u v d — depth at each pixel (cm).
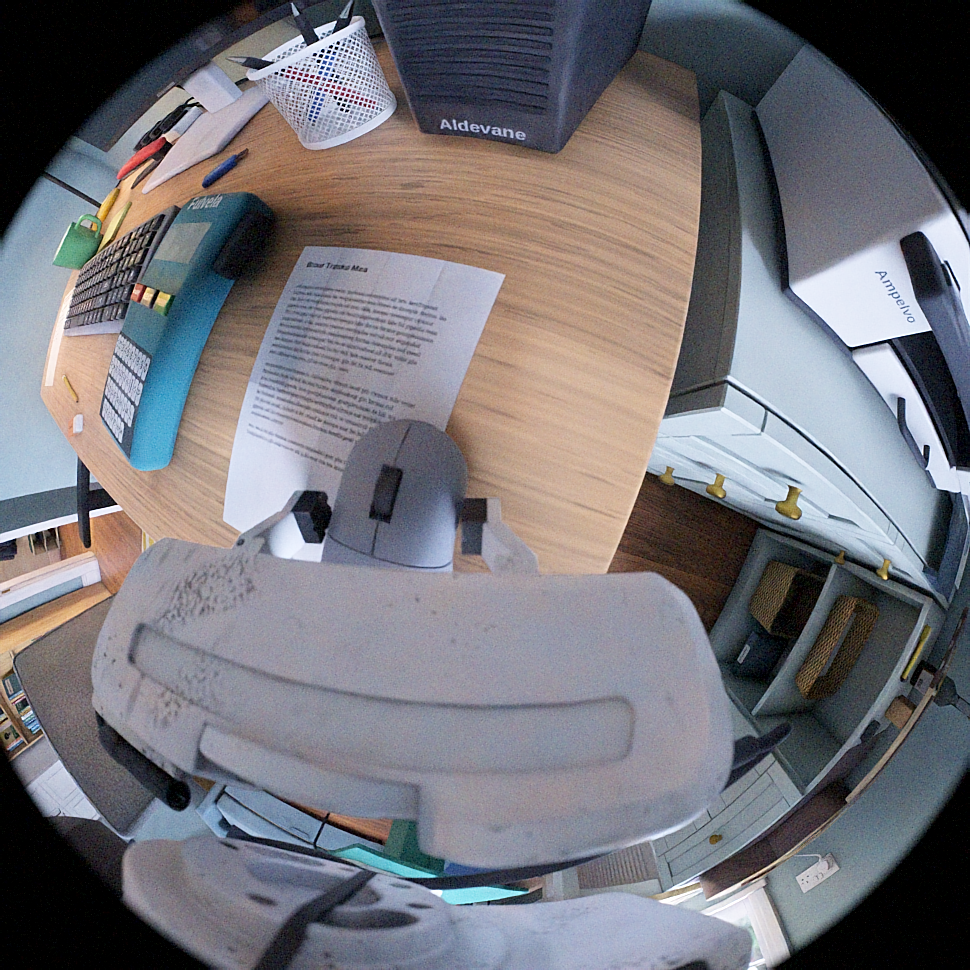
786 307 14.1
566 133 9.7
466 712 6.0
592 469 14.6
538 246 13.2
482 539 12.3
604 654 6.9
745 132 10.4
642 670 6.5
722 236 16.2
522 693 6.2
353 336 14.3
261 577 7.8
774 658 70.4
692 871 30.1
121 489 16.9
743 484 38.5
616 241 12.9
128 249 11.1
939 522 13.9
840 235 6.3
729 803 39.4
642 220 12.5
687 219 12.2
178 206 12.6
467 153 12.3
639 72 8.8
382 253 13.6
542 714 6.0
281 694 5.5
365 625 7.2
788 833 19.8
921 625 16.4
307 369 14.6
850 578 46.5
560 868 5.3
